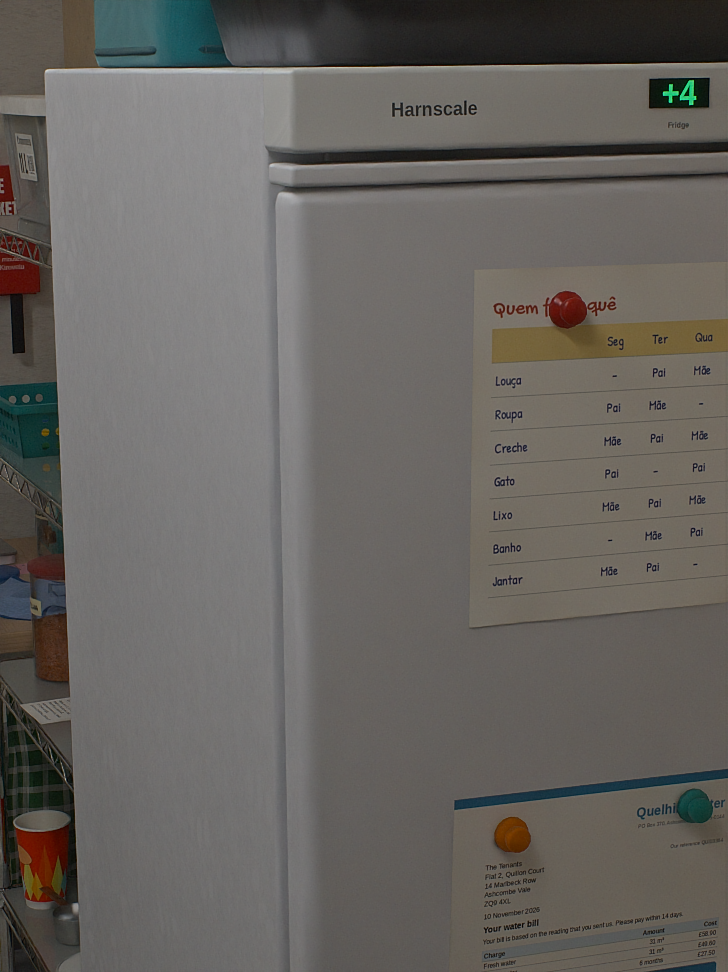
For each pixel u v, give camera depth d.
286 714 1.213
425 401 1.179
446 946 1.251
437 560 1.201
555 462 1.217
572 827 1.269
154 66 1.408
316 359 1.150
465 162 1.160
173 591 1.419
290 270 1.143
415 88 1.144
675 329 1.230
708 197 1.222
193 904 1.440
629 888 1.293
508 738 1.240
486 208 1.171
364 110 1.135
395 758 1.214
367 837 1.217
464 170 1.160
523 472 1.210
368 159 1.193
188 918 1.455
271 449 1.204
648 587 1.256
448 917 1.248
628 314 1.217
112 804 1.639
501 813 1.248
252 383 1.220
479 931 1.258
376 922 1.230
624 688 1.264
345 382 1.159
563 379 1.209
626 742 1.272
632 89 1.193
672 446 1.244
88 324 1.579
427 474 1.188
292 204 1.134
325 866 1.211
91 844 1.720
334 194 1.138
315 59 1.181
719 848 1.312
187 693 1.408
